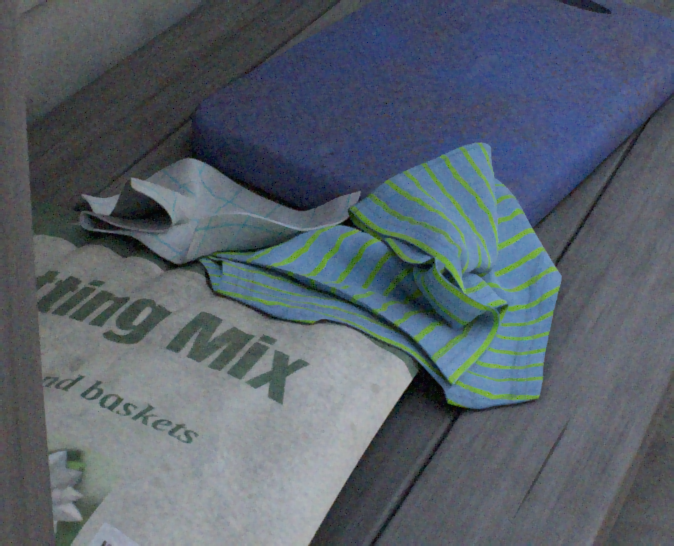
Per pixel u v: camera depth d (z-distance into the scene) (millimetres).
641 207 962
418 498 716
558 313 854
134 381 675
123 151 995
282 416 686
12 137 223
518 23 1128
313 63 1050
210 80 1091
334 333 753
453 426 764
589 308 860
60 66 1091
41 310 729
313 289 806
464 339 804
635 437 761
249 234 833
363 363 743
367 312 787
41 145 998
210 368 698
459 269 799
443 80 1036
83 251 799
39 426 248
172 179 922
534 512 710
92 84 1079
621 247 918
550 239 924
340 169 923
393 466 736
